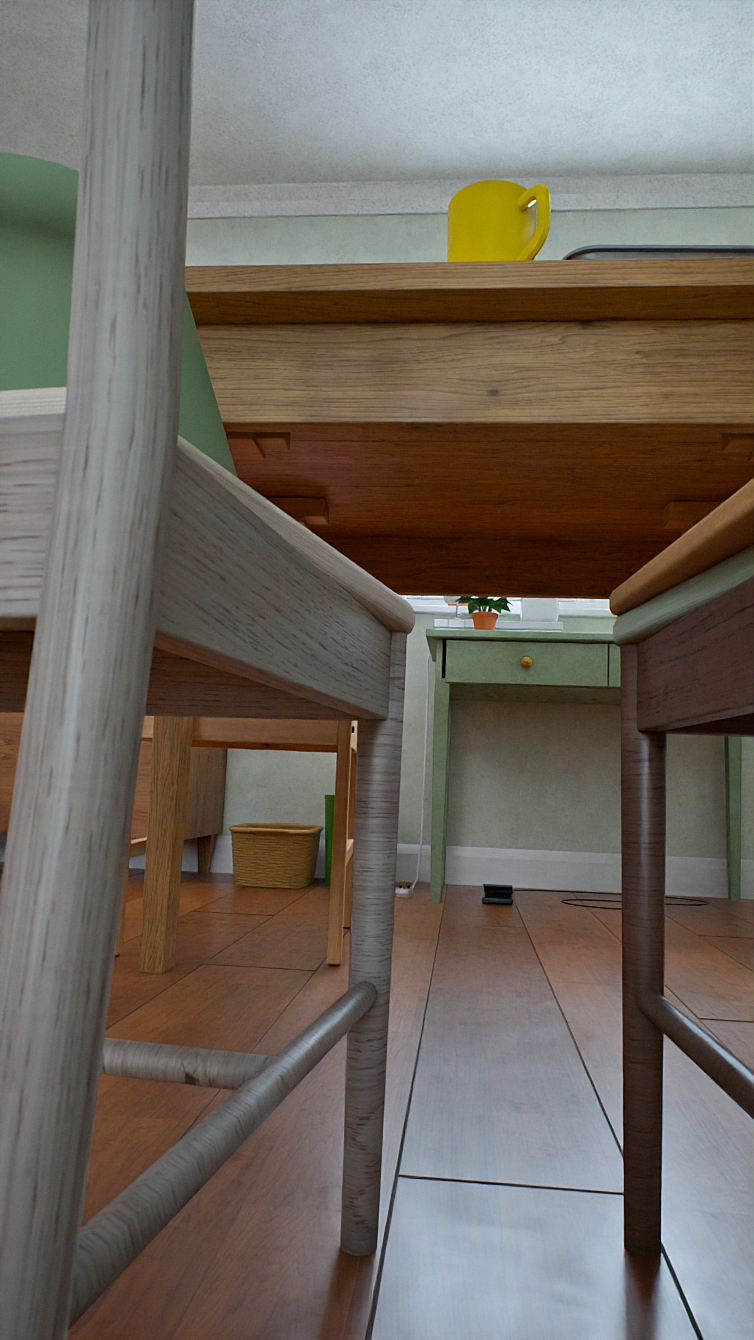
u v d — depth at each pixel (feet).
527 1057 3.308
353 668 1.692
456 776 9.161
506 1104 2.809
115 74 0.850
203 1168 1.033
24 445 0.868
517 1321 1.673
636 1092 1.968
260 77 8.450
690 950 5.714
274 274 2.394
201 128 9.147
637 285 2.298
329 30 7.889
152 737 4.948
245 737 4.947
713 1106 2.865
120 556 0.803
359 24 7.814
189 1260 1.835
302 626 1.372
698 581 1.682
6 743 8.184
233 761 9.392
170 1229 1.956
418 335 2.508
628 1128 1.975
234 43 8.070
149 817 4.570
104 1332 1.589
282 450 3.277
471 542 4.693
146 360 0.840
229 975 4.481
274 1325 1.629
